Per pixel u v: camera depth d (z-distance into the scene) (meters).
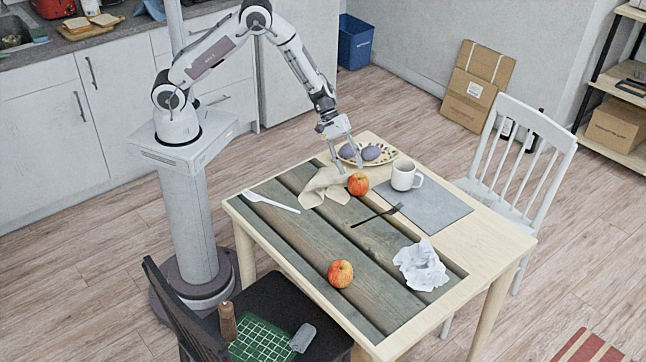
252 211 1.822
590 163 3.272
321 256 1.671
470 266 1.653
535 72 3.166
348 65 4.087
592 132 3.263
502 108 2.189
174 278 2.365
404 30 3.841
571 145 1.957
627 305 2.465
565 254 2.700
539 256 2.687
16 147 2.492
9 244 2.695
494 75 3.314
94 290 2.485
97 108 2.652
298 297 1.907
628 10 2.789
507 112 2.177
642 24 3.215
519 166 3.239
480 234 1.758
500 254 1.693
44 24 2.533
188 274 2.303
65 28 2.444
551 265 2.643
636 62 3.275
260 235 1.740
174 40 1.866
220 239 2.743
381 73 4.088
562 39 2.956
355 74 4.070
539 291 2.519
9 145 2.466
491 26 3.272
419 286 1.581
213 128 1.945
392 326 1.480
